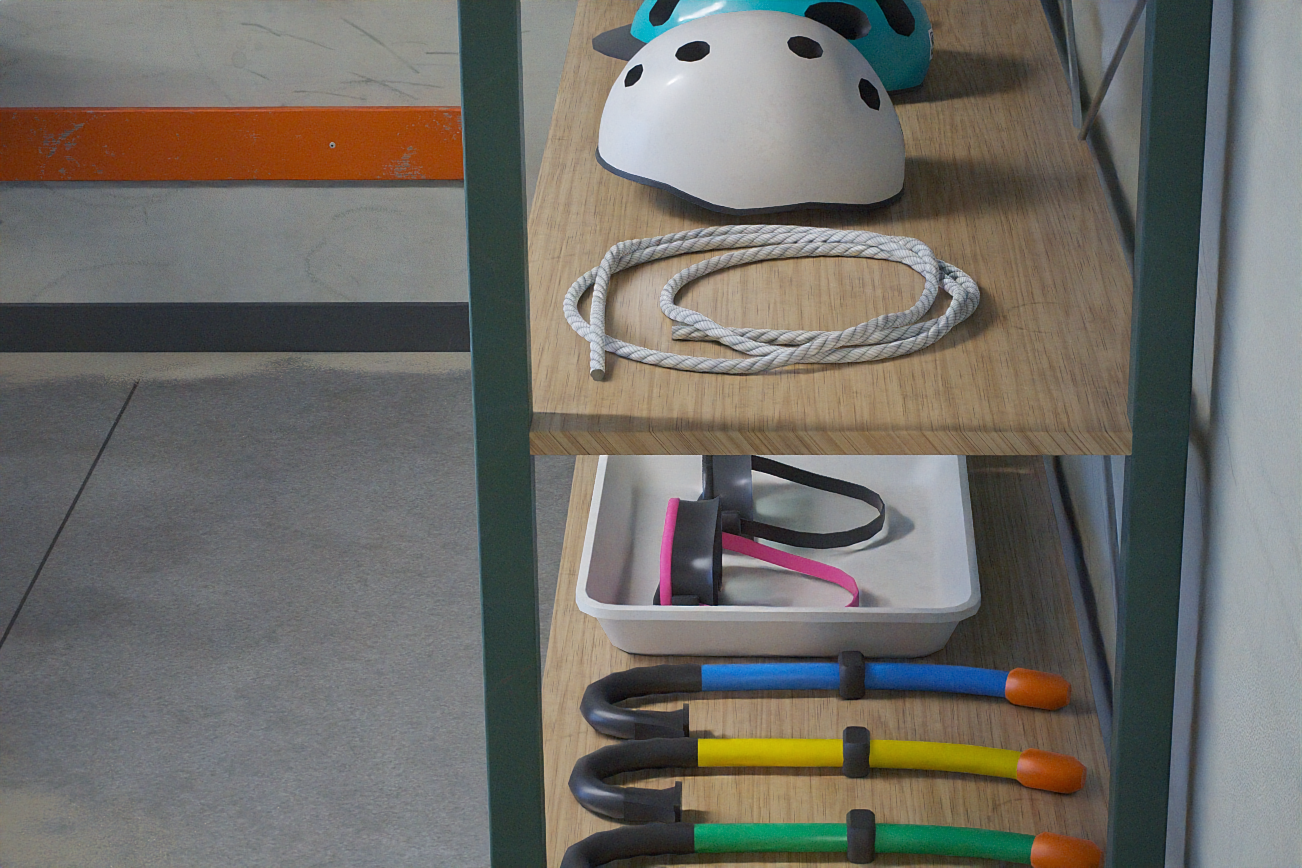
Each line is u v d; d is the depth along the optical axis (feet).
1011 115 9.077
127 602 13.911
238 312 16.761
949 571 9.232
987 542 9.613
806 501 9.901
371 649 13.436
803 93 8.058
